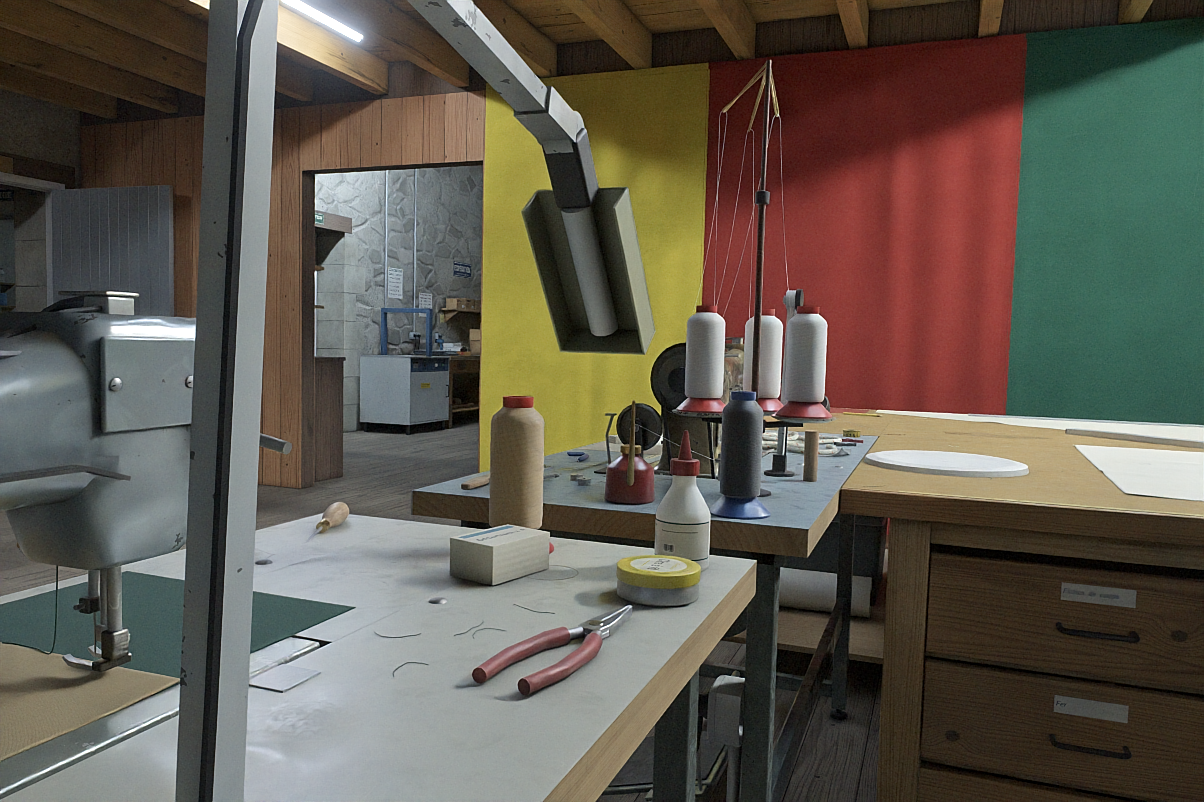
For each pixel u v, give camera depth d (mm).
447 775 493
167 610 770
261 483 6299
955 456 1994
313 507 5506
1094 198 4268
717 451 1724
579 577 919
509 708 585
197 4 4273
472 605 812
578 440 5319
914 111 4547
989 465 1847
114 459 559
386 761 507
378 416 9944
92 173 6730
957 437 2581
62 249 6551
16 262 6831
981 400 4486
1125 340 4256
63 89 6192
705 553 955
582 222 558
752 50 4818
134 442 571
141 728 547
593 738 544
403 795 470
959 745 1560
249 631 300
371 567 937
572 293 623
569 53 5280
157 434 587
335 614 772
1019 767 1527
